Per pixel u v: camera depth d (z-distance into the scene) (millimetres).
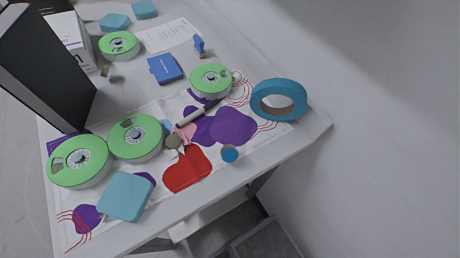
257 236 731
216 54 630
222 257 887
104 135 461
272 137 473
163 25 705
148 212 377
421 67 266
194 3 724
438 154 291
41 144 445
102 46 590
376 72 317
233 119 497
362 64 330
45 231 1138
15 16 325
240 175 421
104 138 457
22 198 1229
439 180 304
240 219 1203
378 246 478
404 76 287
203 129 479
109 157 409
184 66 596
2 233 1126
